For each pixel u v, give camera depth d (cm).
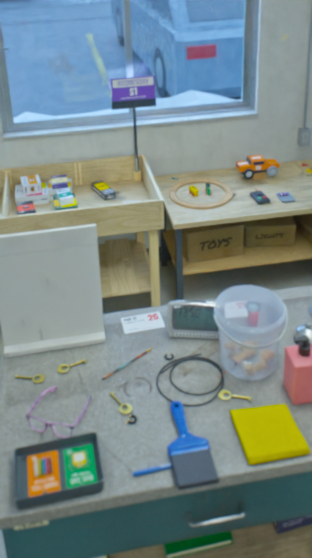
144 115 361.8
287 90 364.1
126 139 357.8
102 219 304.5
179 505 146.1
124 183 359.4
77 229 171.2
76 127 351.0
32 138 347.3
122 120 356.6
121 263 352.2
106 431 154.4
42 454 148.3
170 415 158.3
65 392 166.7
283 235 356.4
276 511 152.9
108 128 349.9
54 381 170.6
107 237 380.6
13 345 182.1
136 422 156.6
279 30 349.0
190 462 142.6
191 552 178.4
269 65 356.0
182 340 184.1
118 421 157.1
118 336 186.7
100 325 185.0
